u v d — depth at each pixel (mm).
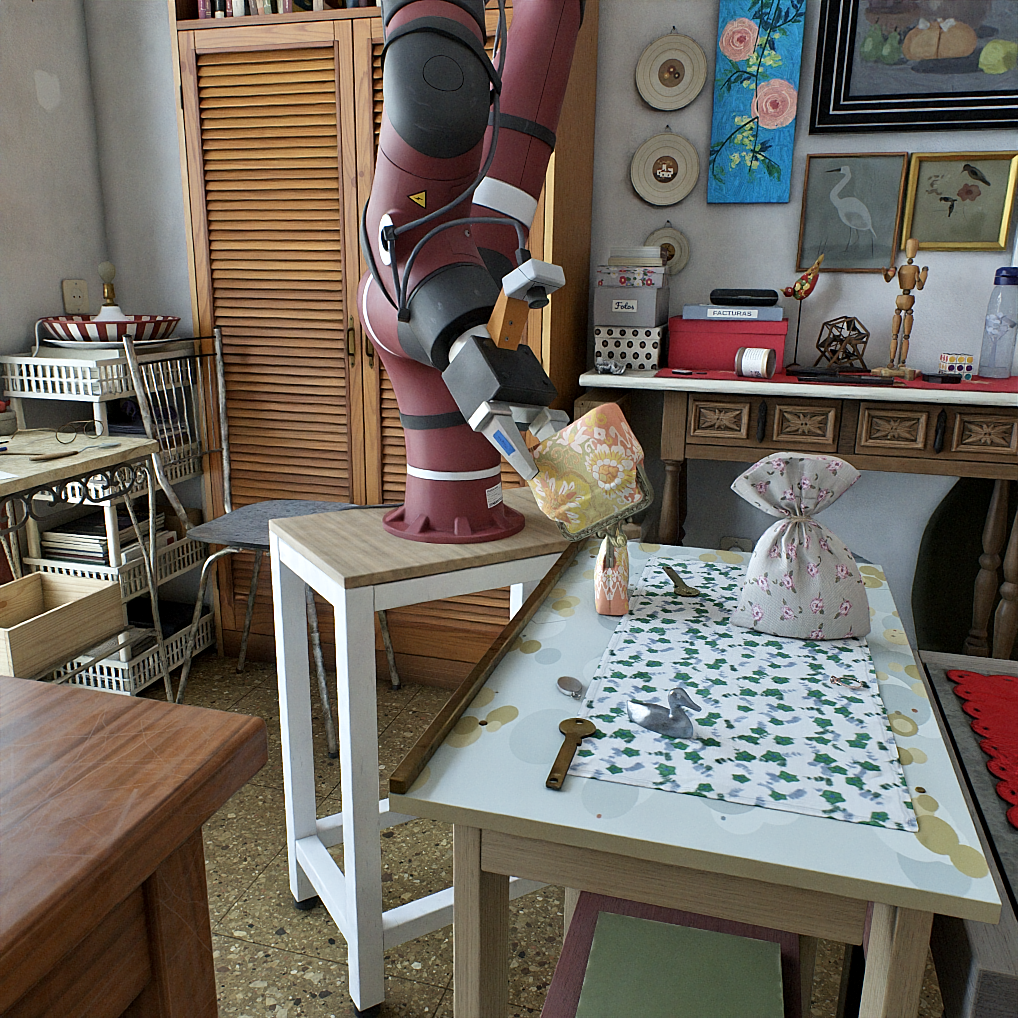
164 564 2241
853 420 1959
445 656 2269
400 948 1412
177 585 2560
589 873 649
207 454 2318
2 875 265
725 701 728
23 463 1671
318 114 2029
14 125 2036
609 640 848
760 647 834
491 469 1274
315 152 2045
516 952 1407
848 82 2079
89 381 1968
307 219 2087
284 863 1611
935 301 2155
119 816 294
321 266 2108
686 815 575
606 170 2291
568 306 2144
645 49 2179
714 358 2143
